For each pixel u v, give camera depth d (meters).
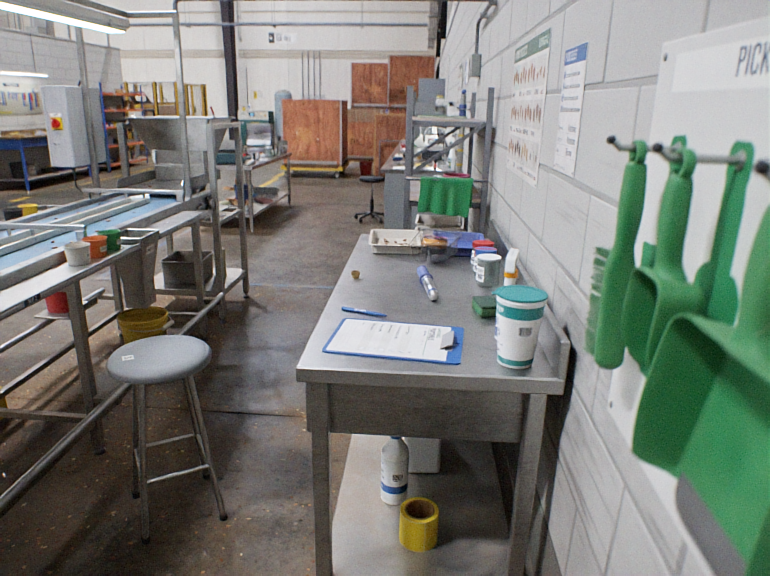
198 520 2.005
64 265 2.008
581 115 1.260
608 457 0.999
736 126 0.605
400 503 1.775
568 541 1.222
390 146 11.180
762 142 0.556
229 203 7.225
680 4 0.772
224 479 2.233
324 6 17.723
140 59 18.636
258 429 2.587
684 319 0.541
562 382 1.232
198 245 3.348
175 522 1.992
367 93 17.127
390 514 1.733
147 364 1.785
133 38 18.441
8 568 1.758
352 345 1.376
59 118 2.953
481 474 1.932
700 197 0.682
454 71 6.913
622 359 0.826
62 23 18.448
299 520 2.020
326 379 1.273
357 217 7.419
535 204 1.739
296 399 2.860
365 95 17.149
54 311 3.047
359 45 18.009
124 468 2.281
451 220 3.842
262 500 2.119
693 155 0.583
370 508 1.758
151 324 2.455
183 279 3.894
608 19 1.085
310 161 11.413
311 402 1.318
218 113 19.003
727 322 0.609
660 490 0.757
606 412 1.021
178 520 2.002
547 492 1.431
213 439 2.500
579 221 1.251
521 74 2.046
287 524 1.999
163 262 3.855
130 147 13.999
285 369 3.182
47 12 2.250
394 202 4.884
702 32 0.710
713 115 0.655
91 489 2.148
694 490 0.571
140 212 2.909
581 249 1.227
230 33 18.050
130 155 13.174
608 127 1.073
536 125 1.744
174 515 2.026
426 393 1.335
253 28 18.082
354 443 2.100
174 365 1.781
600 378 1.064
